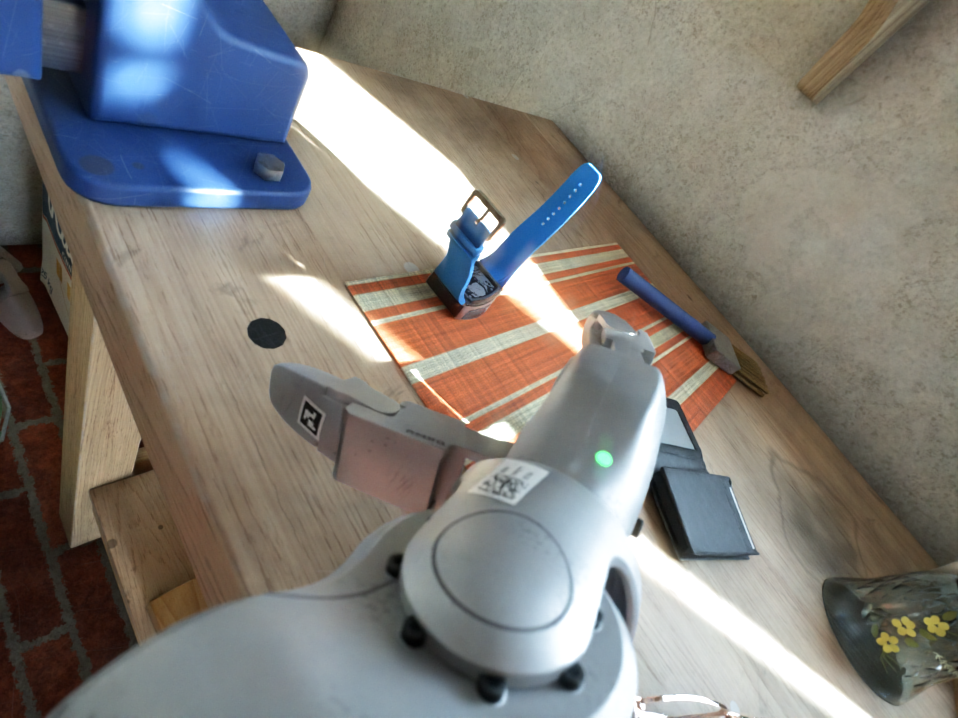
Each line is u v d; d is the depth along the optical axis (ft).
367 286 0.997
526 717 0.238
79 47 0.761
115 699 0.186
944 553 1.769
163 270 0.771
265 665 0.206
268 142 1.035
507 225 1.513
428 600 0.268
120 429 2.027
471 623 0.257
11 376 3.101
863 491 1.799
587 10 2.300
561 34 2.404
